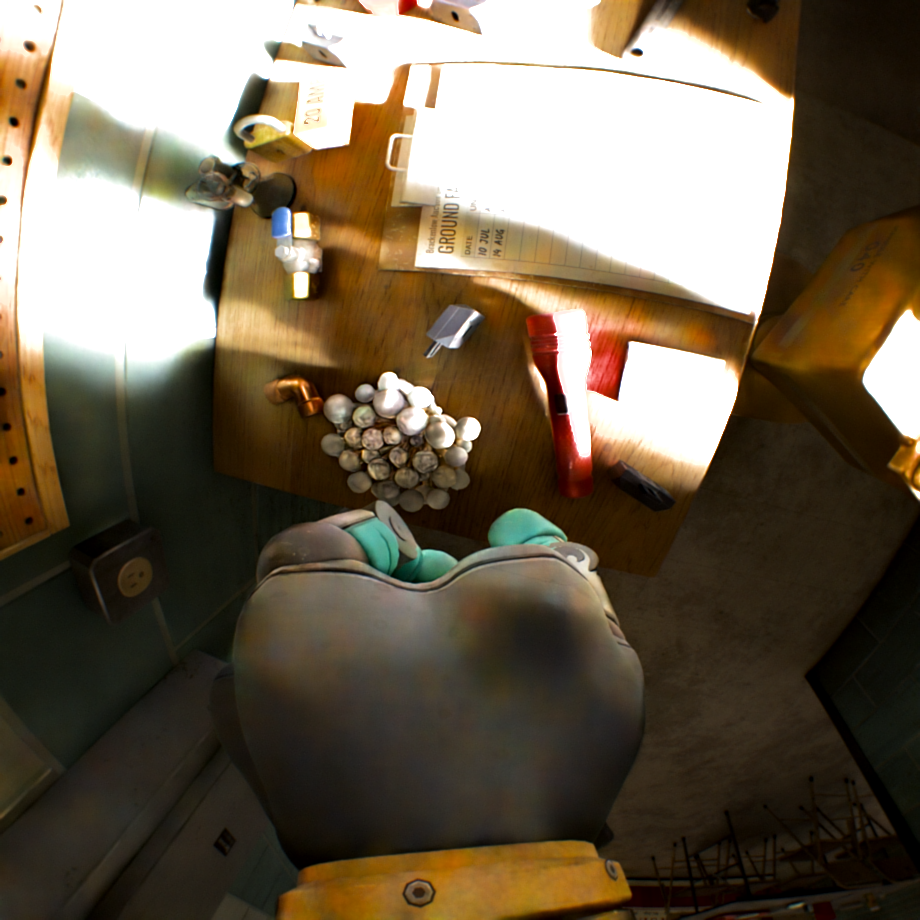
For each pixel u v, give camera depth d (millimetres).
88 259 203
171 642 405
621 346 305
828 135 679
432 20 213
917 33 413
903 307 268
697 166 230
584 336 278
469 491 376
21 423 179
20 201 124
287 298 313
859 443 446
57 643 242
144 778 261
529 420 342
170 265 280
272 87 259
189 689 385
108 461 283
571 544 147
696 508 1222
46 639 230
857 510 1089
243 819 371
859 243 380
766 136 204
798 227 835
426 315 326
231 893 557
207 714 361
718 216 243
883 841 1223
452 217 287
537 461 354
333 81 222
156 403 323
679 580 1325
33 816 175
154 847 217
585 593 73
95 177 174
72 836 177
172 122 203
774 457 1107
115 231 213
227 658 533
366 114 263
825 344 377
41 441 195
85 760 250
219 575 488
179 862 234
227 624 523
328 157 284
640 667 86
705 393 295
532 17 200
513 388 335
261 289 342
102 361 250
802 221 824
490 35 214
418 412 283
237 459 417
